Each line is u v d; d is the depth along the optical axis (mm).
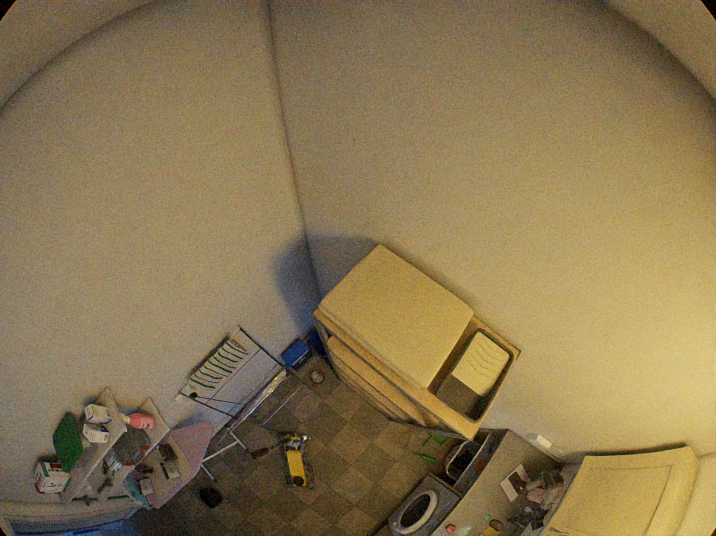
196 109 515
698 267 159
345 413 2149
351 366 1119
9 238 176
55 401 399
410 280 796
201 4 287
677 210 172
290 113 736
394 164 625
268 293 1429
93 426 501
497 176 448
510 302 656
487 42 264
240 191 850
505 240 540
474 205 542
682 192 149
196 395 1238
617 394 475
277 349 2024
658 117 127
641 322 330
